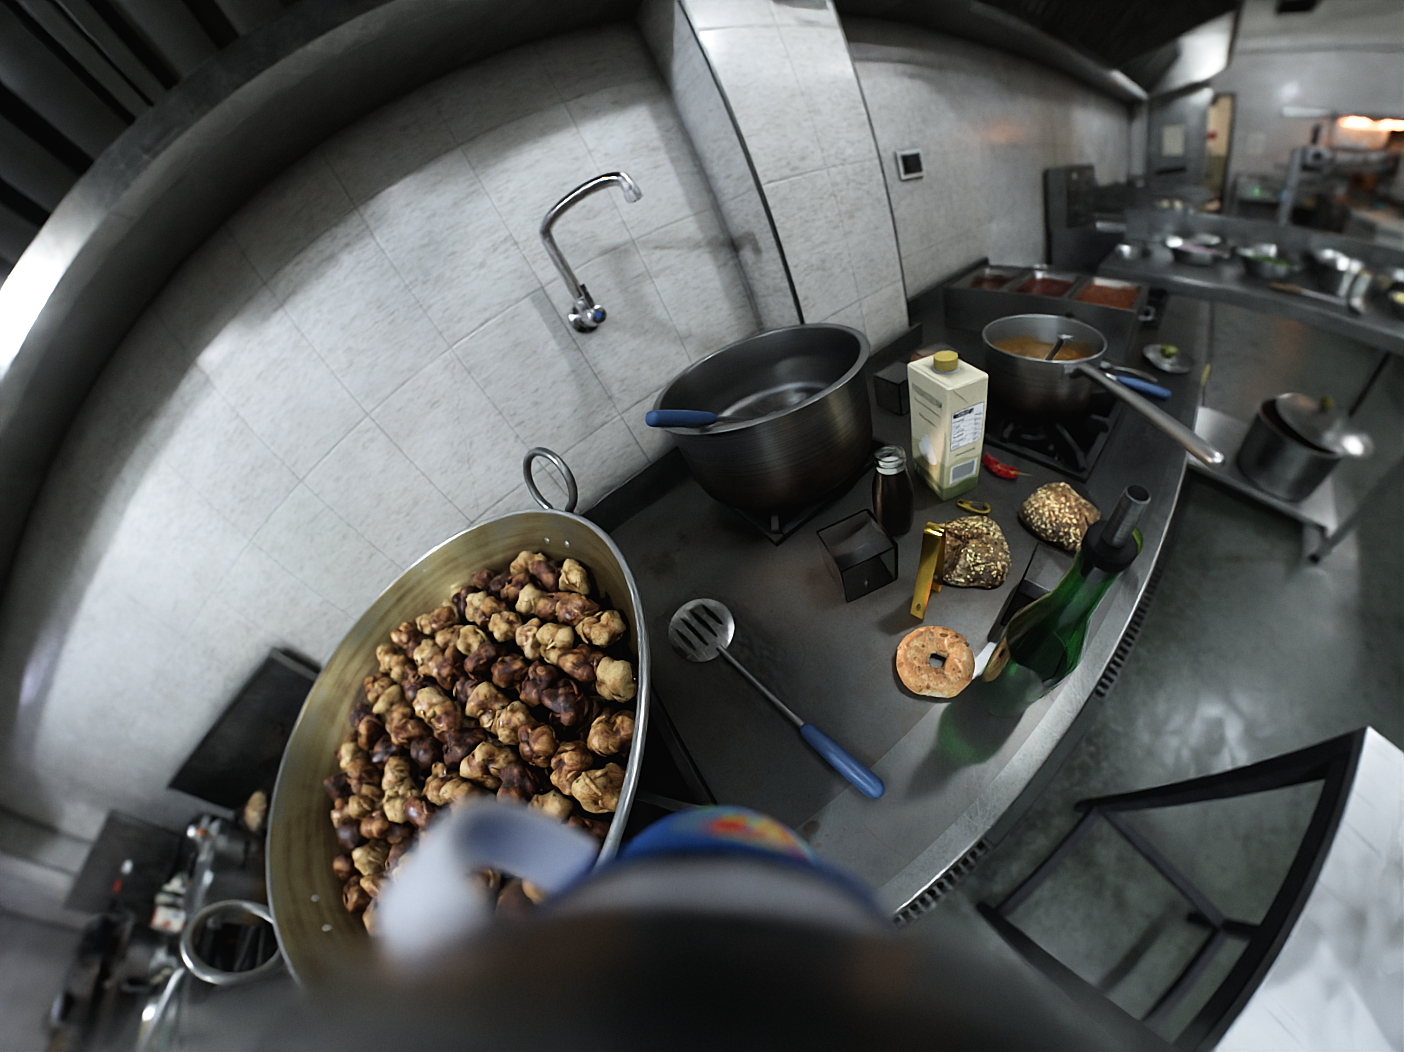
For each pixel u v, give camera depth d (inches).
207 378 11.41
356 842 9.07
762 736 14.94
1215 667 20.60
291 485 17.58
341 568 21.92
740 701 16.56
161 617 12.68
